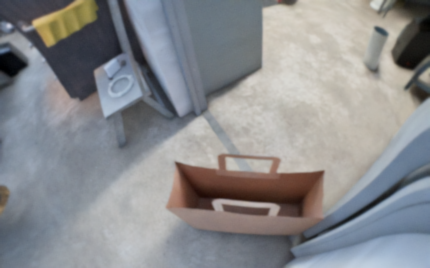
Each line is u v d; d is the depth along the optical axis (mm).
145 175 1117
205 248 919
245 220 674
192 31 945
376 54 1198
